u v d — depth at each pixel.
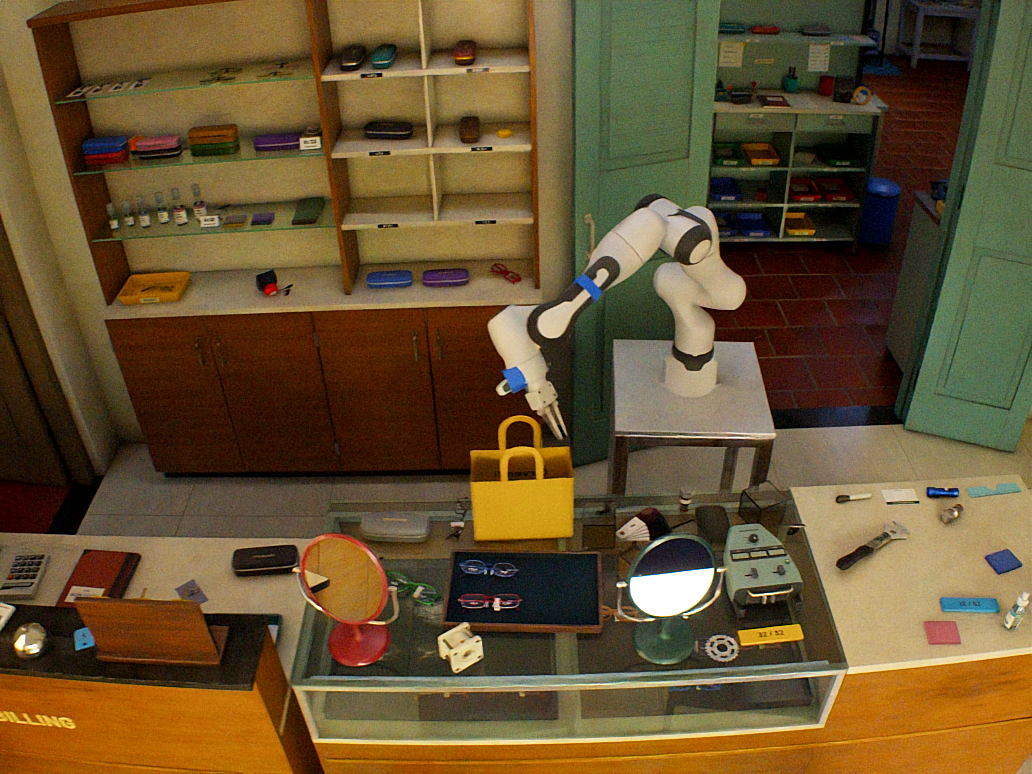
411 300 3.031
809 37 4.431
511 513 1.993
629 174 2.902
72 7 2.549
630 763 1.909
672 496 2.157
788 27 4.538
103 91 2.855
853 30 4.529
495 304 3.023
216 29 2.742
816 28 4.464
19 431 3.406
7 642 1.680
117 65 2.802
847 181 4.996
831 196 4.804
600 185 2.888
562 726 1.871
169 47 2.772
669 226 2.066
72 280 3.309
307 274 3.217
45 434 3.387
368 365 3.188
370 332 3.105
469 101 2.899
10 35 2.726
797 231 4.932
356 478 3.574
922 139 6.555
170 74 2.828
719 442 2.426
